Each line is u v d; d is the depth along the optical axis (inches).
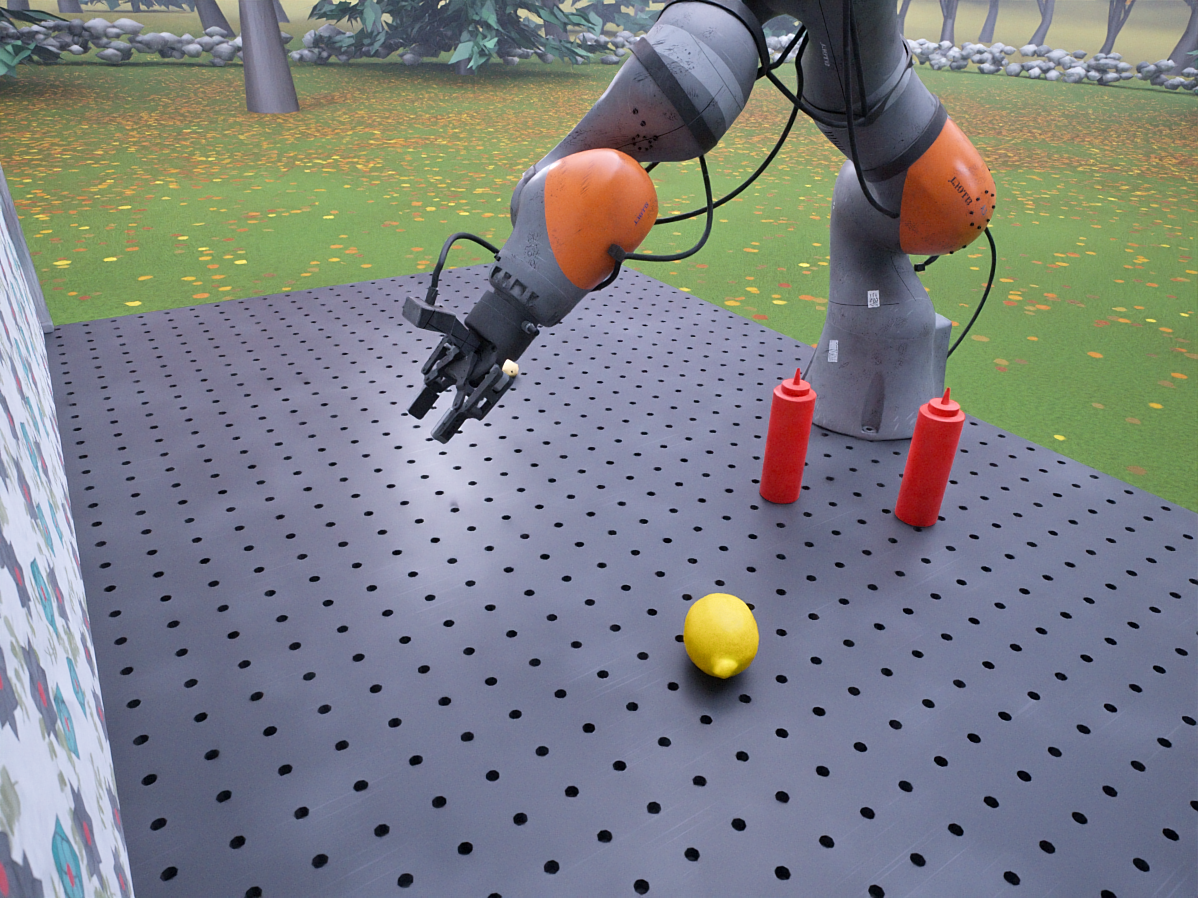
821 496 44.27
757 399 55.40
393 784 27.10
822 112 40.57
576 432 50.13
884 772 28.12
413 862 24.65
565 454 47.61
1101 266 216.73
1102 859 25.40
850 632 34.51
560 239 33.49
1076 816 27.03
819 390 51.70
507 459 46.87
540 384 56.38
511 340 34.66
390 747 28.45
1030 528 42.07
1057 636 34.66
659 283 78.30
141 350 59.71
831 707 30.72
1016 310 180.87
